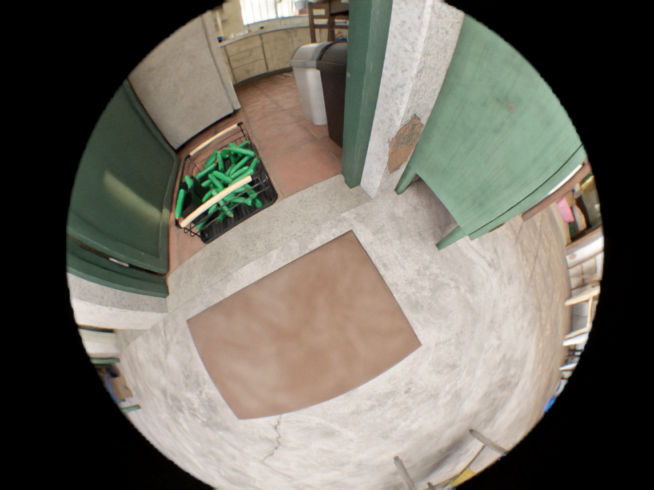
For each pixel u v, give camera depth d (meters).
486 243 0.442
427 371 0.315
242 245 0.436
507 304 0.358
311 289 0.394
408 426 0.242
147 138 0.266
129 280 0.193
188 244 0.437
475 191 0.231
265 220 0.462
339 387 0.307
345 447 0.220
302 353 0.339
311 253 0.424
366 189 0.485
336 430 0.253
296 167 0.535
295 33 0.679
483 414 0.185
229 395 0.273
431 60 0.091
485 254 0.428
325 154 0.558
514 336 0.304
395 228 0.454
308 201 0.483
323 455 0.201
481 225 0.251
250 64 0.929
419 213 0.473
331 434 0.246
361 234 0.447
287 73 1.269
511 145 0.105
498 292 0.378
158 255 0.362
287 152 0.567
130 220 0.228
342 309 0.378
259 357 0.330
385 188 0.460
